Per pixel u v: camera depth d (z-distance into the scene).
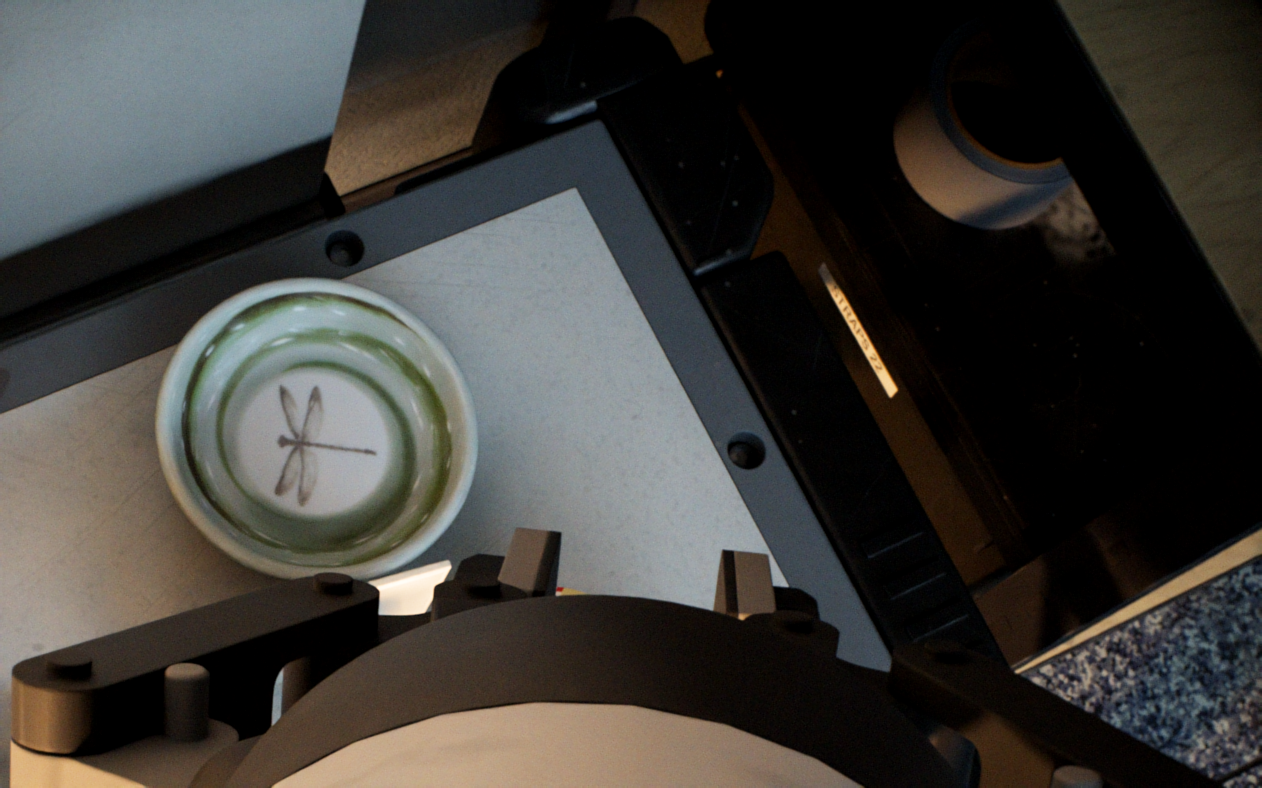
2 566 0.592
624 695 0.139
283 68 0.617
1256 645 1.397
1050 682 1.367
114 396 0.609
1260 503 0.770
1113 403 1.061
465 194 0.642
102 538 0.599
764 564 0.283
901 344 1.055
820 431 0.644
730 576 0.275
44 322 0.693
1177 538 0.825
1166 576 0.842
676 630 0.155
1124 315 1.074
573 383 0.633
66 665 0.211
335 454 0.607
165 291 0.619
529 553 0.279
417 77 1.163
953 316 1.057
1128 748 0.216
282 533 0.597
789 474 0.638
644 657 0.147
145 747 0.215
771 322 0.650
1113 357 1.067
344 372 0.613
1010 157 1.085
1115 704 1.371
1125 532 0.855
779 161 1.085
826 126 1.064
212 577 0.601
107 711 0.211
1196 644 1.390
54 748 0.210
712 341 0.644
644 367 0.638
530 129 0.661
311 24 0.599
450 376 0.603
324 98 0.648
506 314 0.635
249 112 0.633
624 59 0.662
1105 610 0.892
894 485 0.644
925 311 1.049
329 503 0.603
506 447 0.625
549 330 0.636
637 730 0.132
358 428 0.610
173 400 0.588
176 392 0.590
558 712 0.136
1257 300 0.746
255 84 0.618
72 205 0.636
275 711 0.595
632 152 0.655
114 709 0.212
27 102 0.565
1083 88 0.767
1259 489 0.768
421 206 0.639
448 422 0.606
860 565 0.635
